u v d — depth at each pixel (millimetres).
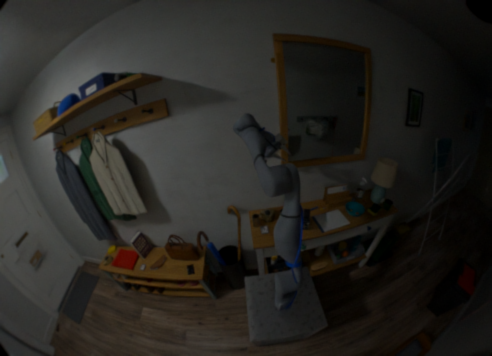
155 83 690
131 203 909
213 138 876
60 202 950
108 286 1178
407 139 977
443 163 1031
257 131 591
